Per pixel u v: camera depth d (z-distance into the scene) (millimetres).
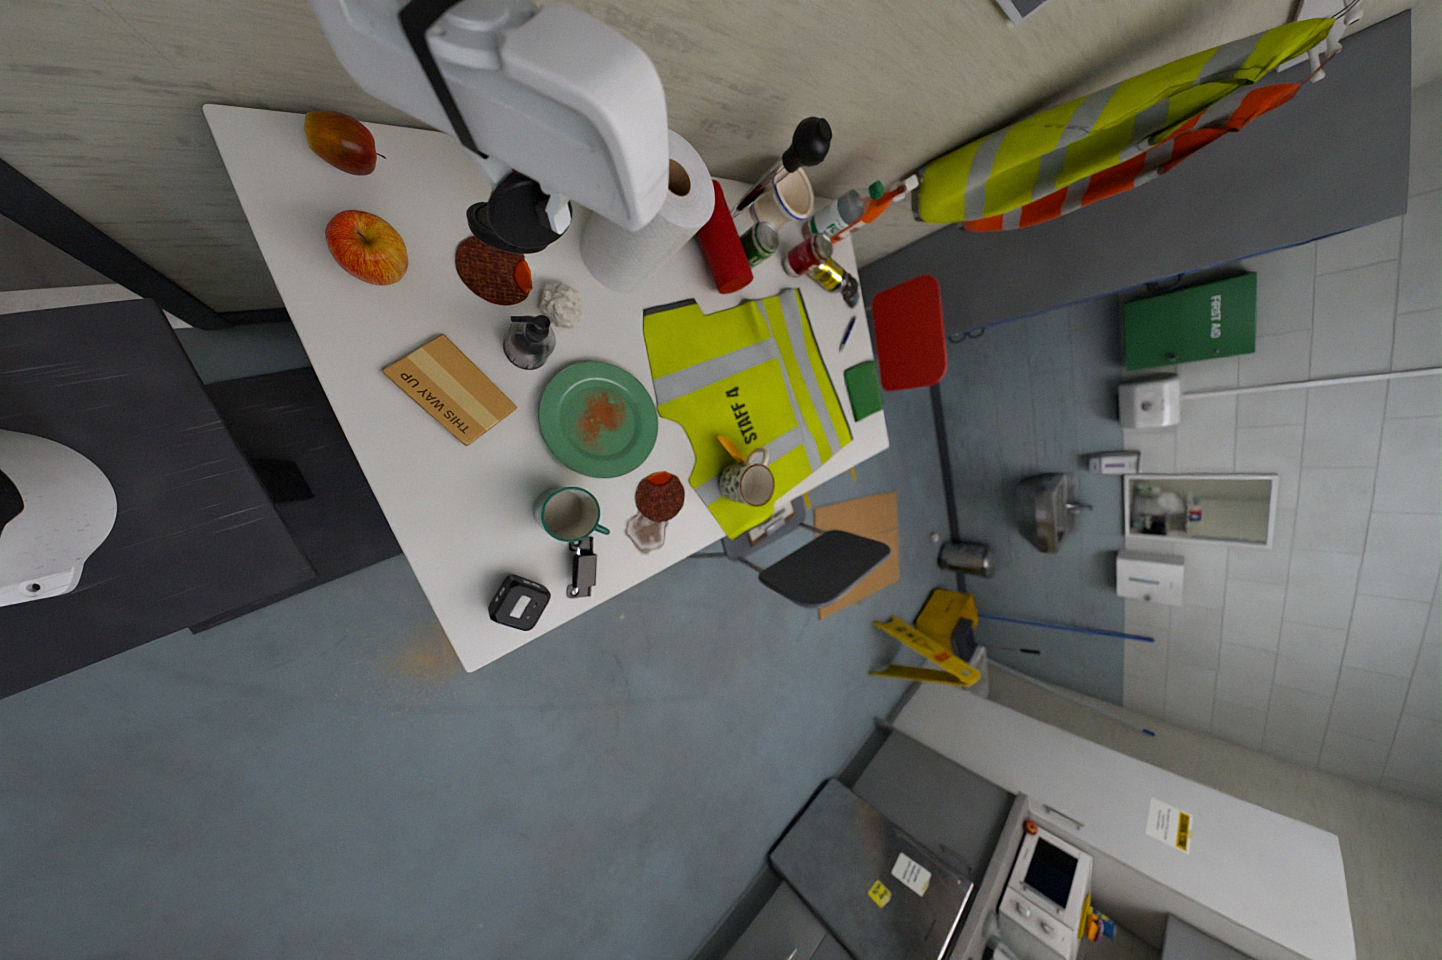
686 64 515
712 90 573
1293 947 1160
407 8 155
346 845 929
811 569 1077
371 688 968
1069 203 1066
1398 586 1558
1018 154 823
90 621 329
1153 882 1470
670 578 1534
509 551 562
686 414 747
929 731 2401
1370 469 1532
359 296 452
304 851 878
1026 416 2513
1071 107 747
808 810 2027
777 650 1927
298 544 429
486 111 196
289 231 411
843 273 958
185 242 548
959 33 574
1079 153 814
